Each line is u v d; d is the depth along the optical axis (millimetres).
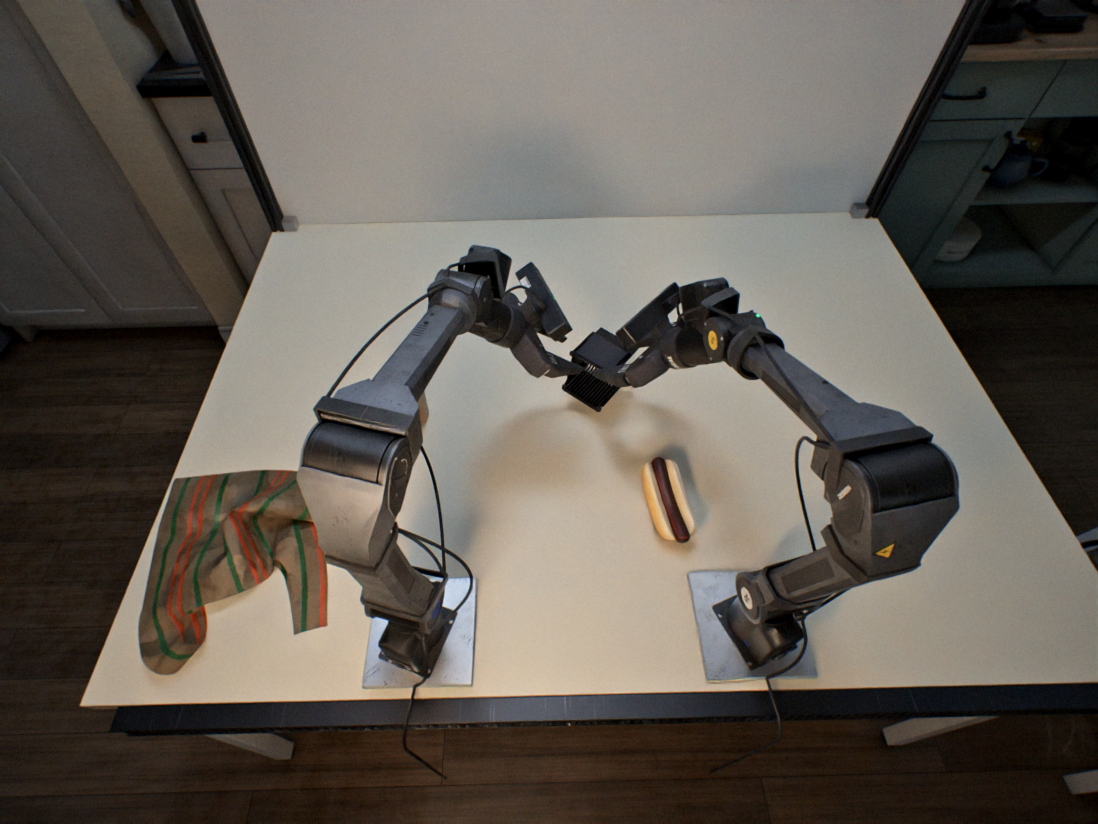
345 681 799
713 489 970
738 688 787
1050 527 921
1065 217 2131
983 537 913
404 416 516
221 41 1103
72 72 1381
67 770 1352
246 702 788
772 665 793
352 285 1289
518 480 986
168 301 2027
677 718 772
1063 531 917
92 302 2014
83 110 1499
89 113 1457
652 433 1040
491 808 1298
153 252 1862
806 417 565
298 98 1189
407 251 1358
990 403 1070
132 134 1502
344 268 1325
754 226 1398
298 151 1278
